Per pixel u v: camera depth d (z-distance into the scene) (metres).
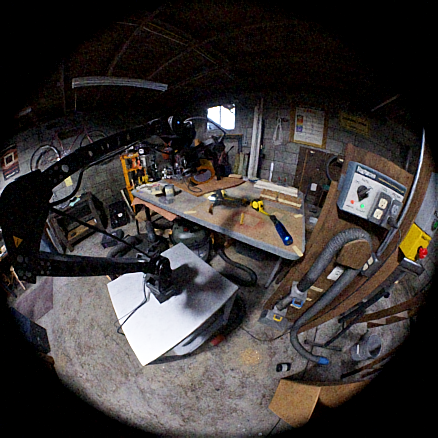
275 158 2.019
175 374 0.452
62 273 0.100
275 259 1.500
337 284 0.372
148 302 0.382
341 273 0.404
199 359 0.588
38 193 0.061
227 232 0.574
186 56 0.716
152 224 1.010
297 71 0.757
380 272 0.205
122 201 2.277
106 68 0.454
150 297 0.402
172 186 0.885
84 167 0.126
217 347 0.683
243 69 1.021
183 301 0.404
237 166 2.447
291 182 2.053
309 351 0.507
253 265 1.442
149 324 0.308
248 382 0.400
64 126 0.837
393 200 0.138
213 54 0.713
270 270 1.359
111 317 0.752
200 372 0.490
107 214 2.294
